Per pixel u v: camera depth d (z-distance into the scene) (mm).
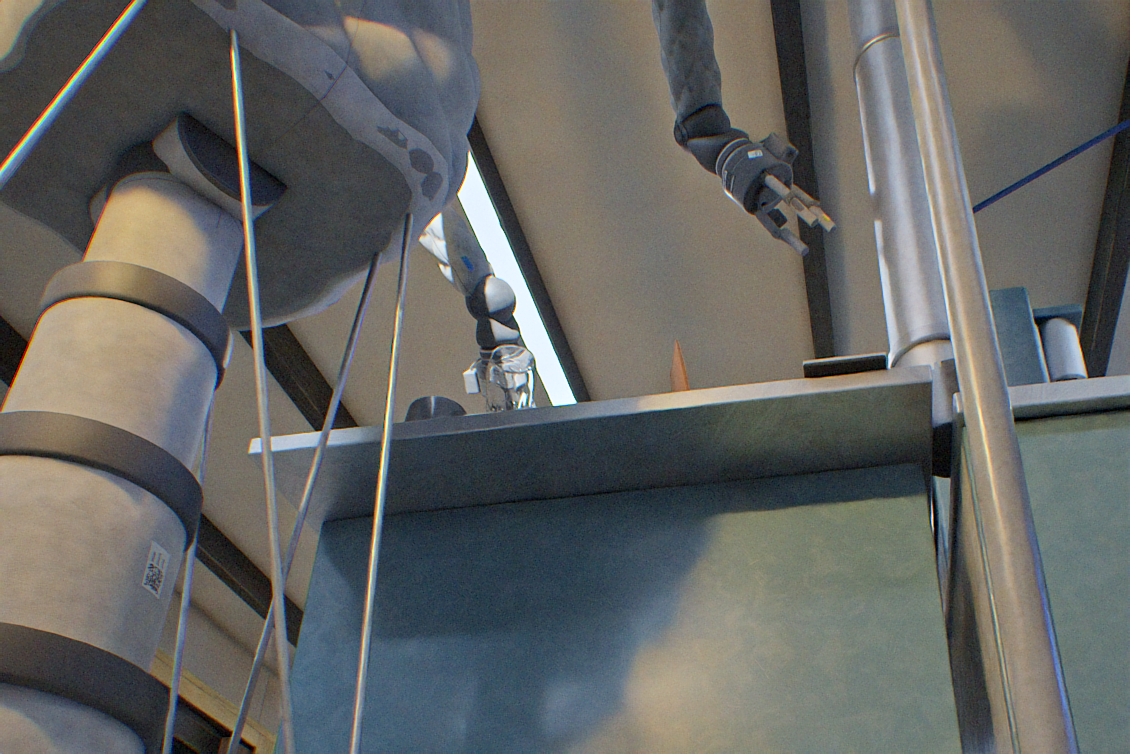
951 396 1155
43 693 610
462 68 978
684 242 3078
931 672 1051
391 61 890
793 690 1063
